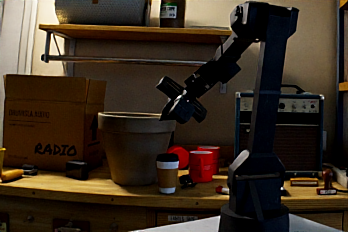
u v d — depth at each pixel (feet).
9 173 3.021
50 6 5.015
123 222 3.125
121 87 5.059
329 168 4.811
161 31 4.453
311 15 5.521
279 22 1.982
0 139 4.737
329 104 5.432
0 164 3.177
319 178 4.158
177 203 3.098
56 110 3.734
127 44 5.125
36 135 3.680
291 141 4.125
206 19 5.309
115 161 3.345
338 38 5.390
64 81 3.760
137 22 4.604
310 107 4.194
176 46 5.217
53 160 3.678
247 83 5.303
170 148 4.565
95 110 4.068
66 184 3.191
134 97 5.072
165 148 3.597
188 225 2.450
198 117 3.094
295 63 5.422
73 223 3.042
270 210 2.059
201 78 3.019
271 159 2.064
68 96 3.761
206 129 5.166
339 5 5.409
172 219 3.176
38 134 3.684
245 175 2.120
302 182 3.742
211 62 2.732
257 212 1.903
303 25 5.490
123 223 3.125
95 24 4.606
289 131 4.132
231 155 5.057
